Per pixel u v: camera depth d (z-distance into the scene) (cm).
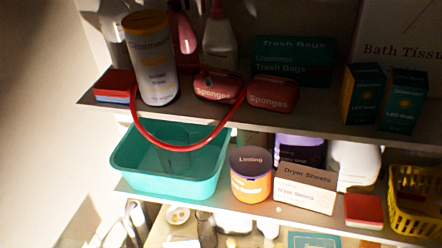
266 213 103.7
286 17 91.5
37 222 99.9
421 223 90.2
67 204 111.9
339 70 94.2
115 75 91.1
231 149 124.7
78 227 119.2
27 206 95.5
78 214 118.3
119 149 110.4
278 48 86.3
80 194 118.0
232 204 106.8
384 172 111.7
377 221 95.4
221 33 83.2
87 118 116.9
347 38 91.2
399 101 69.6
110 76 90.8
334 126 77.5
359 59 80.2
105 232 136.8
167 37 77.6
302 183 97.5
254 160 102.4
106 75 91.2
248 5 91.9
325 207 100.1
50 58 97.4
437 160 109.8
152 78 80.9
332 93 86.7
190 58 93.2
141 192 112.6
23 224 94.9
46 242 104.6
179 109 85.7
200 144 82.4
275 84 79.3
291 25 92.5
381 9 71.9
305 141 103.8
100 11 89.3
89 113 117.7
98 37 110.8
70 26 103.8
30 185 95.6
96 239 130.2
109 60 115.9
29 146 93.6
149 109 86.5
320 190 96.3
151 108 86.7
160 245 143.3
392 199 96.6
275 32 94.9
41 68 94.5
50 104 99.4
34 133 94.7
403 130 73.5
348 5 85.8
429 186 107.6
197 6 95.6
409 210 101.2
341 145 98.8
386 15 72.3
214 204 107.2
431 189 102.7
